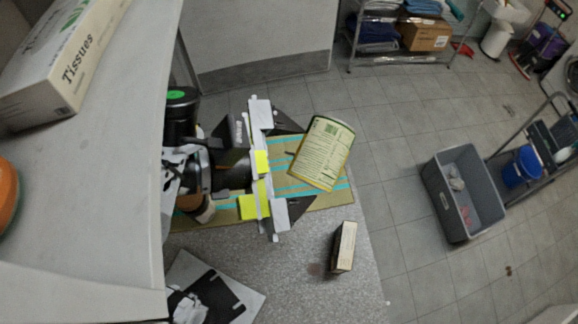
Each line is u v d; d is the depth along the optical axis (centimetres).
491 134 186.2
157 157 18.7
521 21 164.2
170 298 41.0
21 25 26.0
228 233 65.4
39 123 19.2
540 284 126.5
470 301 129.4
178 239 64.5
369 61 220.0
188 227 65.9
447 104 199.5
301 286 59.4
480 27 225.3
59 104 17.9
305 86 205.8
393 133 185.9
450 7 169.5
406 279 140.2
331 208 68.1
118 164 17.3
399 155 177.7
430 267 142.4
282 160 74.4
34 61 16.6
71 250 14.2
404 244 150.1
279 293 58.7
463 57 230.4
